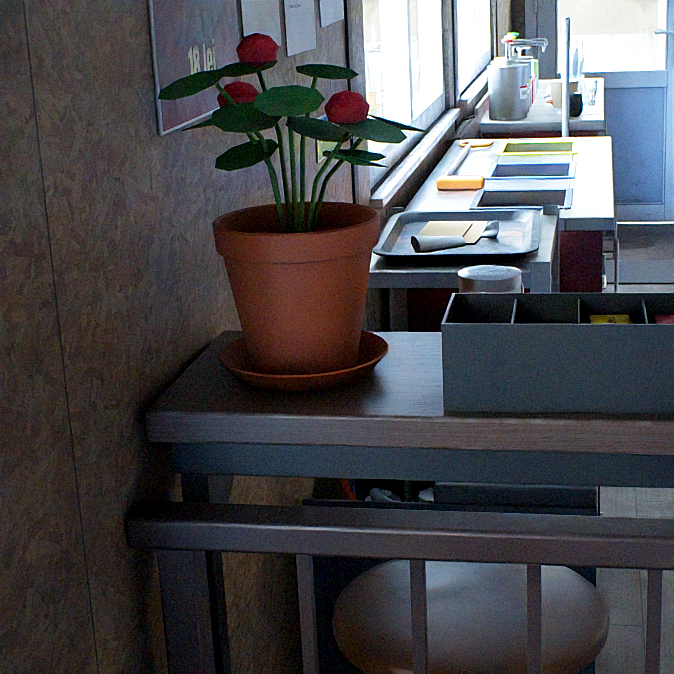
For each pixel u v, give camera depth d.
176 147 1.477
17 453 1.079
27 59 1.090
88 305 1.227
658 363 1.247
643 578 3.173
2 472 1.052
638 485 1.279
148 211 1.387
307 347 1.377
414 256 2.364
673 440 1.243
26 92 1.089
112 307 1.288
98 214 1.249
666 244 6.606
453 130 4.238
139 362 1.365
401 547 1.269
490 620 1.518
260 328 1.381
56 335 1.155
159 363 1.427
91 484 1.238
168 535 1.315
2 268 1.049
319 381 1.366
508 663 1.430
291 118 1.327
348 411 1.312
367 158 1.424
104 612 1.273
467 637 1.483
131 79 1.333
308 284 1.345
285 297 1.351
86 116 1.217
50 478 1.145
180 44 1.473
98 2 1.243
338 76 1.448
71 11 1.180
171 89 1.298
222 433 1.332
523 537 1.242
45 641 1.137
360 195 2.609
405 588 1.604
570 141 3.803
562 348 1.259
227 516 1.311
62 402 1.169
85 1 1.212
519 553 1.248
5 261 1.054
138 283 1.360
